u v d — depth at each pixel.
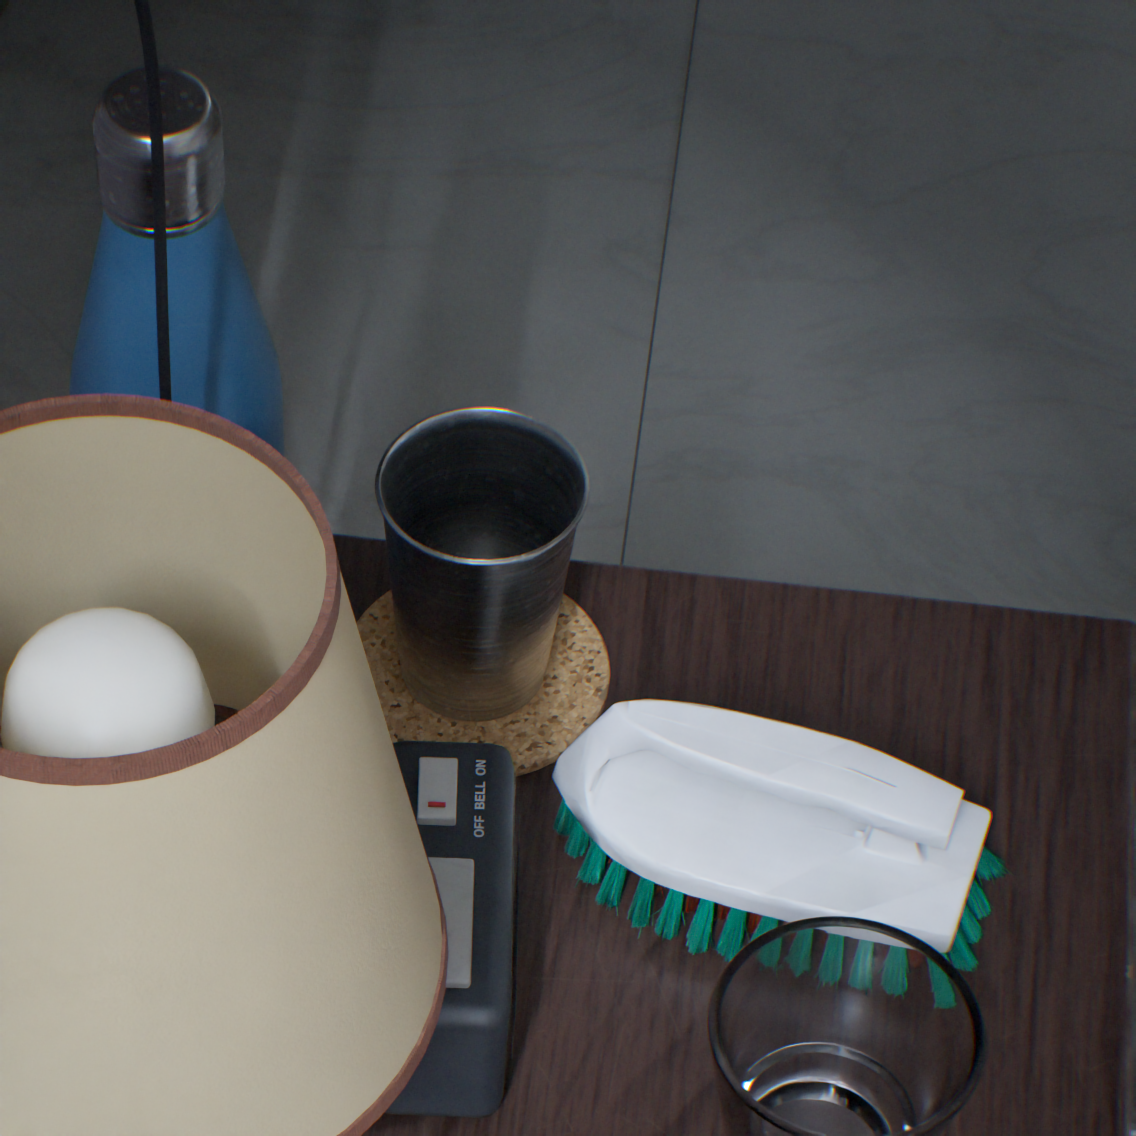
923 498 1.885
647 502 1.889
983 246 2.007
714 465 1.904
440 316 1.983
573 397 1.940
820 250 2.008
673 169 2.055
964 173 2.046
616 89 2.101
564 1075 1.051
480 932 1.002
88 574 0.839
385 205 2.043
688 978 1.072
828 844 1.055
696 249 2.012
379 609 1.162
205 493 0.792
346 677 0.739
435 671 1.107
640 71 2.111
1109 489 1.885
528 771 1.122
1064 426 1.915
